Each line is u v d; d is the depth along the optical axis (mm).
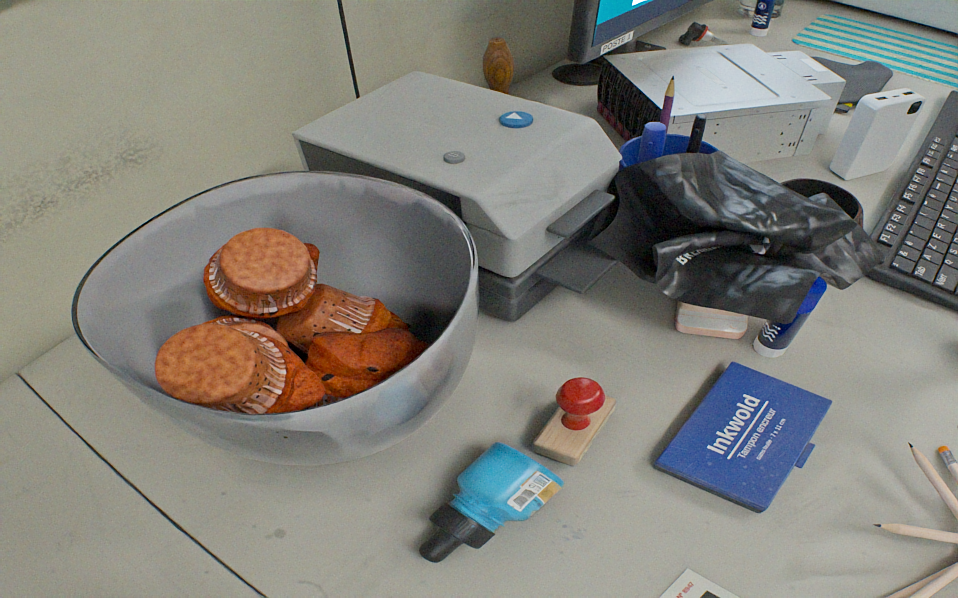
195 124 514
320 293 424
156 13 426
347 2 545
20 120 401
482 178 426
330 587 380
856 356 487
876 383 469
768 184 477
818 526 394
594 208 466
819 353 491
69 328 536
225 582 382
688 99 609
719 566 380
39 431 462
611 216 488
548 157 446
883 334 501
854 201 534
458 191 419
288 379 340
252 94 538
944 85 786
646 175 468
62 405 479
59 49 391
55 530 405
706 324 500
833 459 427
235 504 421
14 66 376
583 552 392
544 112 481
